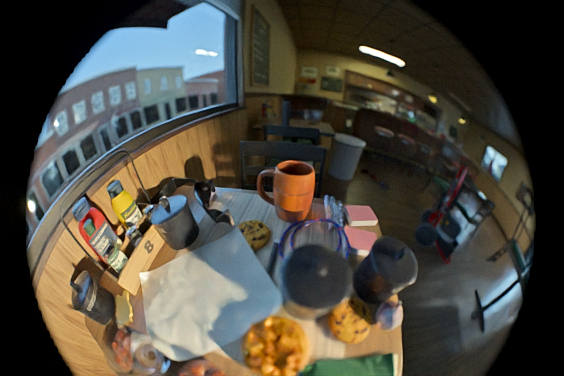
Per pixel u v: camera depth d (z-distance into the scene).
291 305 0.197
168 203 0.288
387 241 0.236
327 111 3.897
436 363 0.420
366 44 1.666
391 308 0.198
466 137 2.691
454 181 0.888
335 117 3.974
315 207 0.440
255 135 1.521
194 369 0.146
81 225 0.140
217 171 0.951
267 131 0.967
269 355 0.176
